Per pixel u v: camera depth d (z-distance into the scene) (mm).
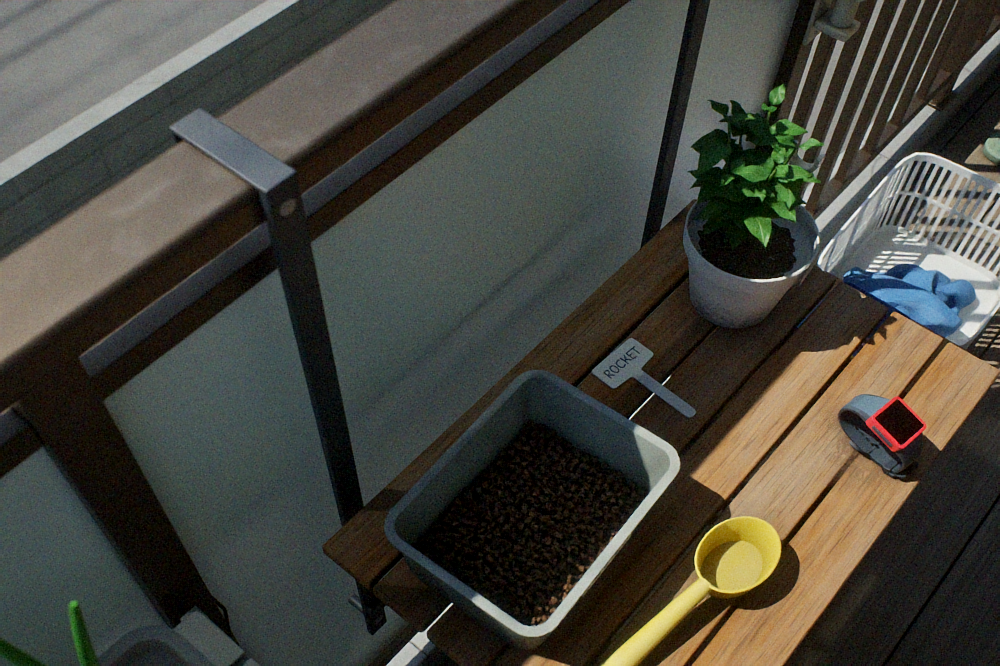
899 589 1689
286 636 1135
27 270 576
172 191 611
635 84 1011
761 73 1272
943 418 1009
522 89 850
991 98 2359
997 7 2121
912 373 1039
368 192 745
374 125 666
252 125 643
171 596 848
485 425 904
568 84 906
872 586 1692
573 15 833
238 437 820
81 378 612
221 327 720
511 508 916
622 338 1067
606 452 943
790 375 1035
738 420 1005
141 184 614
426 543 905
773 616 894
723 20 1087
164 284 599
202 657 691
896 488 965
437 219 865
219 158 620
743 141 1370
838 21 1222
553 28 823
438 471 874
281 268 665
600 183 1085
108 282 573
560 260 1121
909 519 1760
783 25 1235
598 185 1084
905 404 948
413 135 753
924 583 1696
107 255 583
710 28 1073
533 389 941
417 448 1115
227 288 682
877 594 1684
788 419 1006
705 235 1028
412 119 763
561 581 885
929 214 2155
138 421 708
